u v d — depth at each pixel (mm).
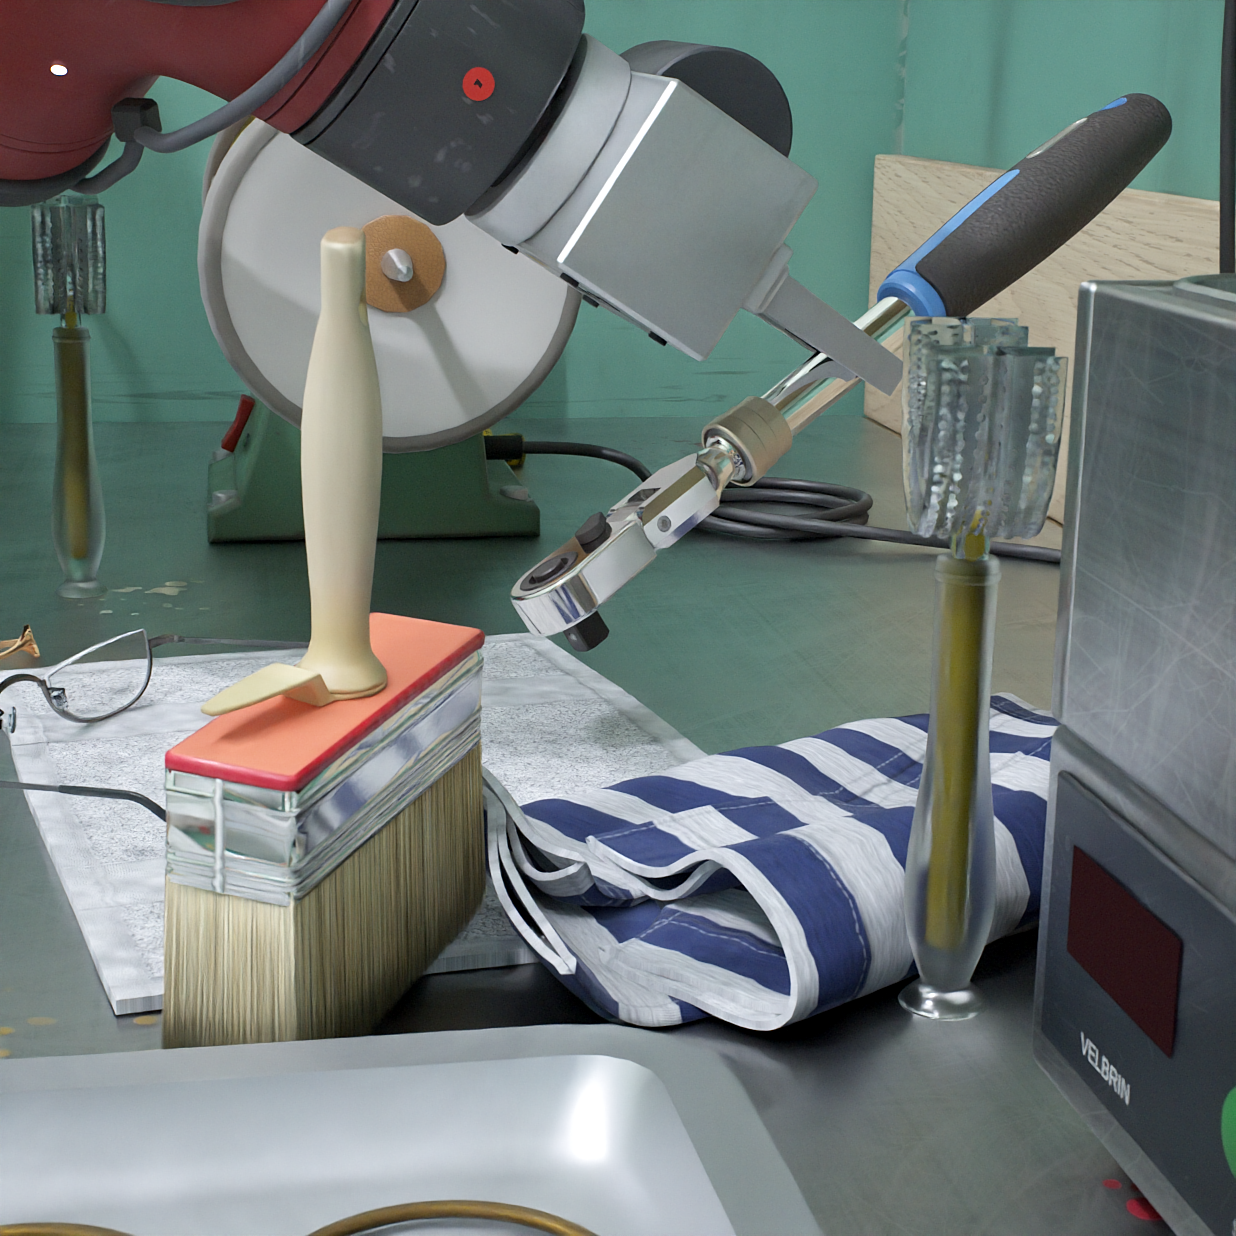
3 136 681
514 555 991
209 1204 425
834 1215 427
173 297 1326
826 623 880
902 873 529
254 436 1002
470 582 939
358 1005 491
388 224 860
